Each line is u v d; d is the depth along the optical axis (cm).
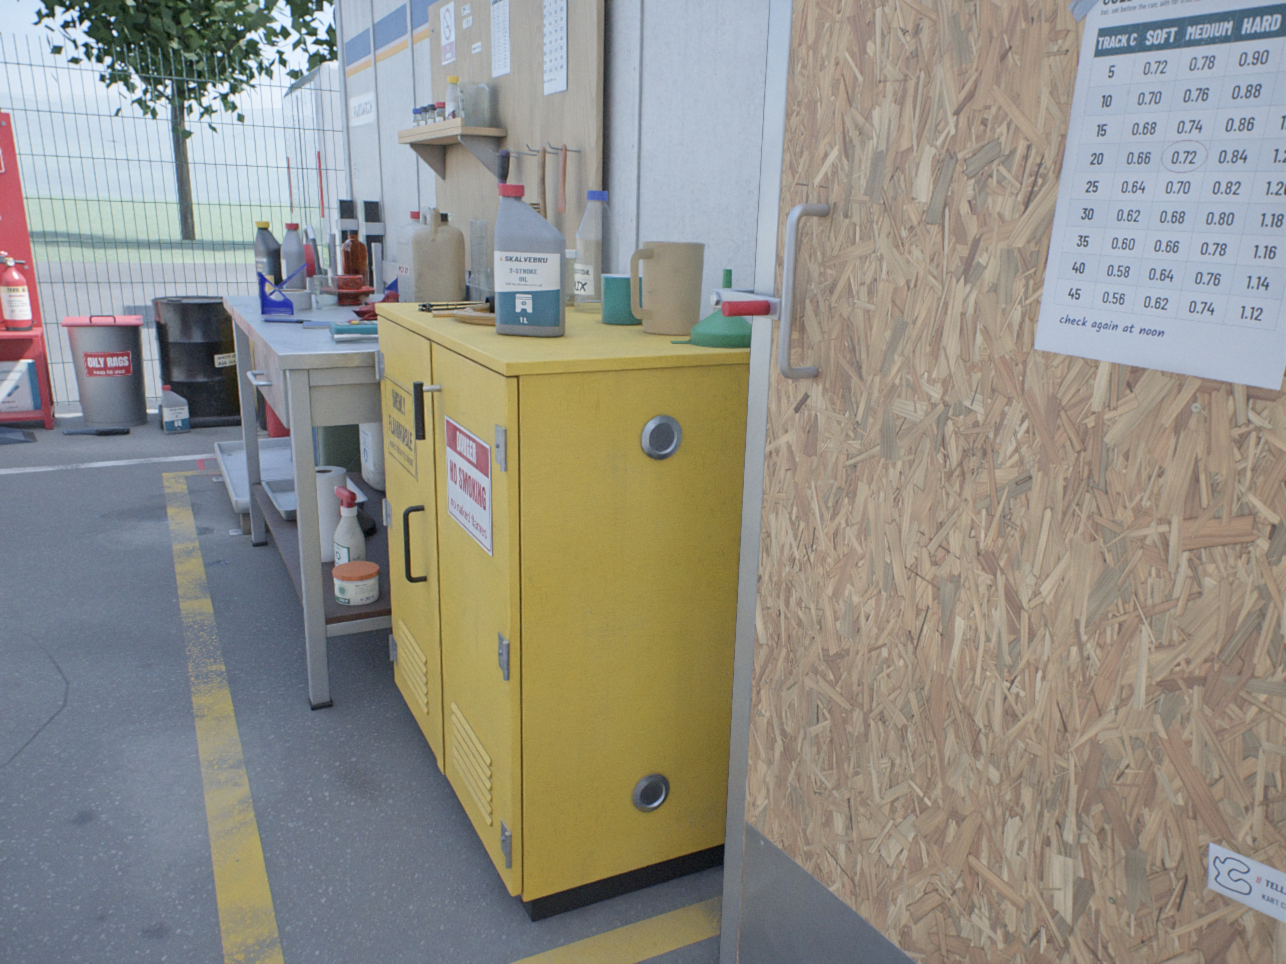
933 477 103.6
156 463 438.7
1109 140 83.3
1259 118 73.7
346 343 223.7
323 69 843.0
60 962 155.6
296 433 214.1
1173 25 78.0
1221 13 75.1
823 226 112.6
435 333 166.8
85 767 207.1
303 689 241.1
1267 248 74.3
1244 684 79.7
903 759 112.6
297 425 213.8
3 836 185.1
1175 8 77.8
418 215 299.5
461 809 195.1
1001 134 91.9
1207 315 78.4
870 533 112.4
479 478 152.3
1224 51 75.2
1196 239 78.4
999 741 100.8
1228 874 82.9
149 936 161.0
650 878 173.8
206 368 504.2
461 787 182.5
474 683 167.5
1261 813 80.0
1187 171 78.4
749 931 143.2
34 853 180.5
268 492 308.8
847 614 117.3
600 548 150.4
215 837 185.2
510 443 139.9
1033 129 89.1
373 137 434.3
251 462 330.8
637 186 214.3
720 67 181.4
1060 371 89.7
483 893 171.8
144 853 180.8
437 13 318.5
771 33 115.9
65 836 185.2
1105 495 87.5
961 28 94.2
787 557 125.3
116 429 488.9
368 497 320.4
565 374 140.7
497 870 177.7
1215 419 78.9
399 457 201.0
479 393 148.6
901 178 102.3
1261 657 78.3
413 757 212.8
